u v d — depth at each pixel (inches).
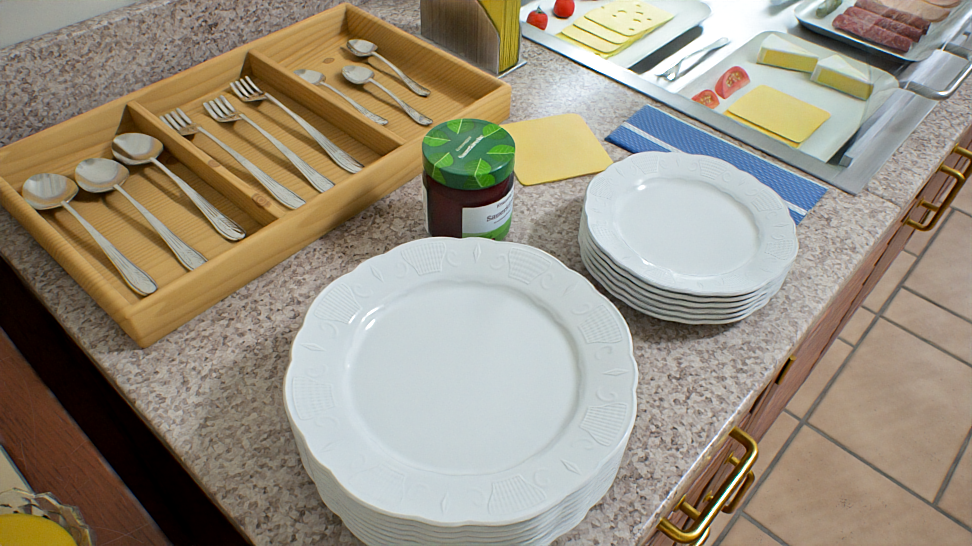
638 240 21.90
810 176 26.75
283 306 21.51
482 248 19.54
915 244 76.53
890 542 53.74
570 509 15.45
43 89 25.76
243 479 17.64
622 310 21.87
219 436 18.44
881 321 68.86
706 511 21.77
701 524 21.46
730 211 22.98
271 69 28.36
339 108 26.45
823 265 23.52
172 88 27.26
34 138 24.36
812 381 63.70
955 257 75.38
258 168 25.01
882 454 58.87
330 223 23.56
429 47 29.40
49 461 19.49
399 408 16.52
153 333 20.14
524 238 23.91
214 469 17.80
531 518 14.26
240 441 18.36
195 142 26.49
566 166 26.46
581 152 27.06
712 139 28.02
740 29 40.01
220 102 27.89
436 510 14.33
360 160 26.10
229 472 17.76
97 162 25.01
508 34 29.75
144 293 21.12
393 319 18.34
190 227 23.38
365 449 15.45
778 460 58.20
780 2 42.29
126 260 21.98
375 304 18.36
